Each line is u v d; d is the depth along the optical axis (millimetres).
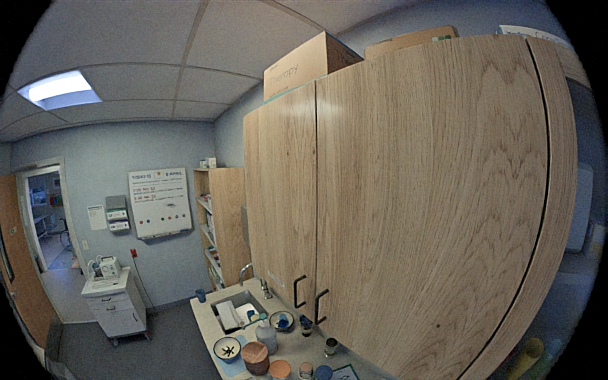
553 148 78
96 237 1309
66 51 219
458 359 162
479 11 211
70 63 303
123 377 676
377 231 296
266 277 666
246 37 627
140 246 1682
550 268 76
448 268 203
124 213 1505
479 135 160
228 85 1128
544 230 94
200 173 2046
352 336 354
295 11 486
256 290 1356
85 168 1190
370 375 605
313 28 588
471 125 166
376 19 484
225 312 1142
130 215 1597
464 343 163
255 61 847
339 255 369
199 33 539
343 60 419
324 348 817
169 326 1600
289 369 634
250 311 1186
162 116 1590
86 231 1221
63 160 968
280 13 494
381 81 253
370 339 314
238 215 1481
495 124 141
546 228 91
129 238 1592
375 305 305
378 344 298
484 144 157
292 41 683
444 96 186
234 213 1456
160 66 704
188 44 588
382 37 491
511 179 133
